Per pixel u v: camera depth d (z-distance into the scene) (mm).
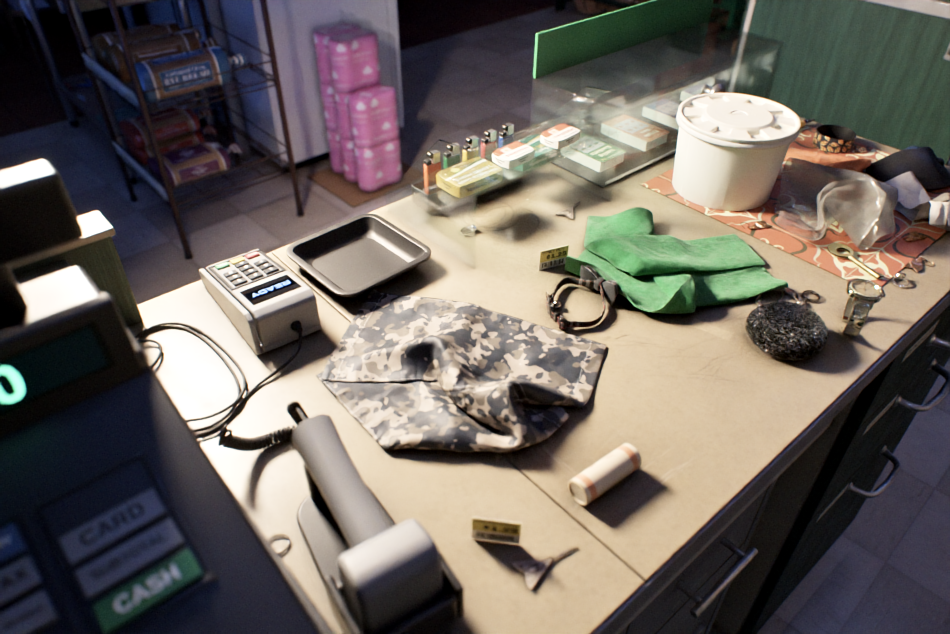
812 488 1064
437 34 4593
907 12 2018
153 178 2483
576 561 595
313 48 2813
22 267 721
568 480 661
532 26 4766
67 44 4411
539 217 1035
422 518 628
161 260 2562
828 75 2258
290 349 804
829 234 998
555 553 601
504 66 4157
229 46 2888
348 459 560
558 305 858
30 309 520
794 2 2245
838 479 1077
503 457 683
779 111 1050
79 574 395
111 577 397
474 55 4306
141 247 2628
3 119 3511
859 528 1685
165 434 462
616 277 912
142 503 426
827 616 1513
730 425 716
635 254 910
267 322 773
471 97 3782
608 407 735
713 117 1017
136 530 419
